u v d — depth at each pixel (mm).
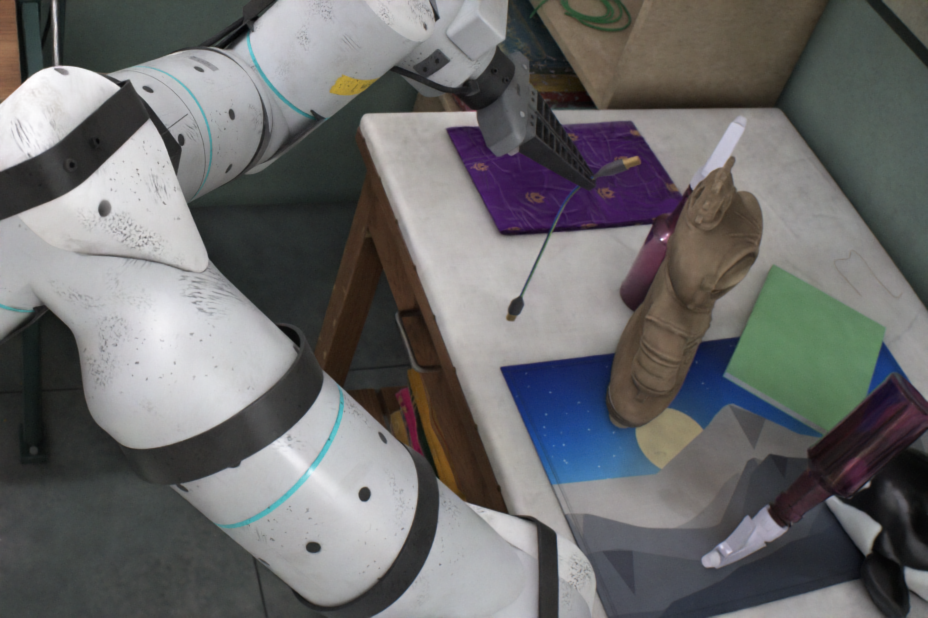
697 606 1034
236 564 1921
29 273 562
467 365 1242
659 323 1057
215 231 2510
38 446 2031
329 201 2617
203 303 568
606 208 1447
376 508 590
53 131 537
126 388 561
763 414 1220
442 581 606
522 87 1007
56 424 2097
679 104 1672
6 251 555
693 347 1100
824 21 1582
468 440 1299
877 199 1486
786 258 1422
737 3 1546
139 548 1926
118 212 542
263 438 568
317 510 580
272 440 570
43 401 2132
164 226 559
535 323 1296
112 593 1857
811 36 1613
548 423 1186
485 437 1183
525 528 668
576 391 1222
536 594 635
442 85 961
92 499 1988
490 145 980
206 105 769
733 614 1032
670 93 1652
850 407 1225
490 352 1257
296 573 602
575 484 1131
